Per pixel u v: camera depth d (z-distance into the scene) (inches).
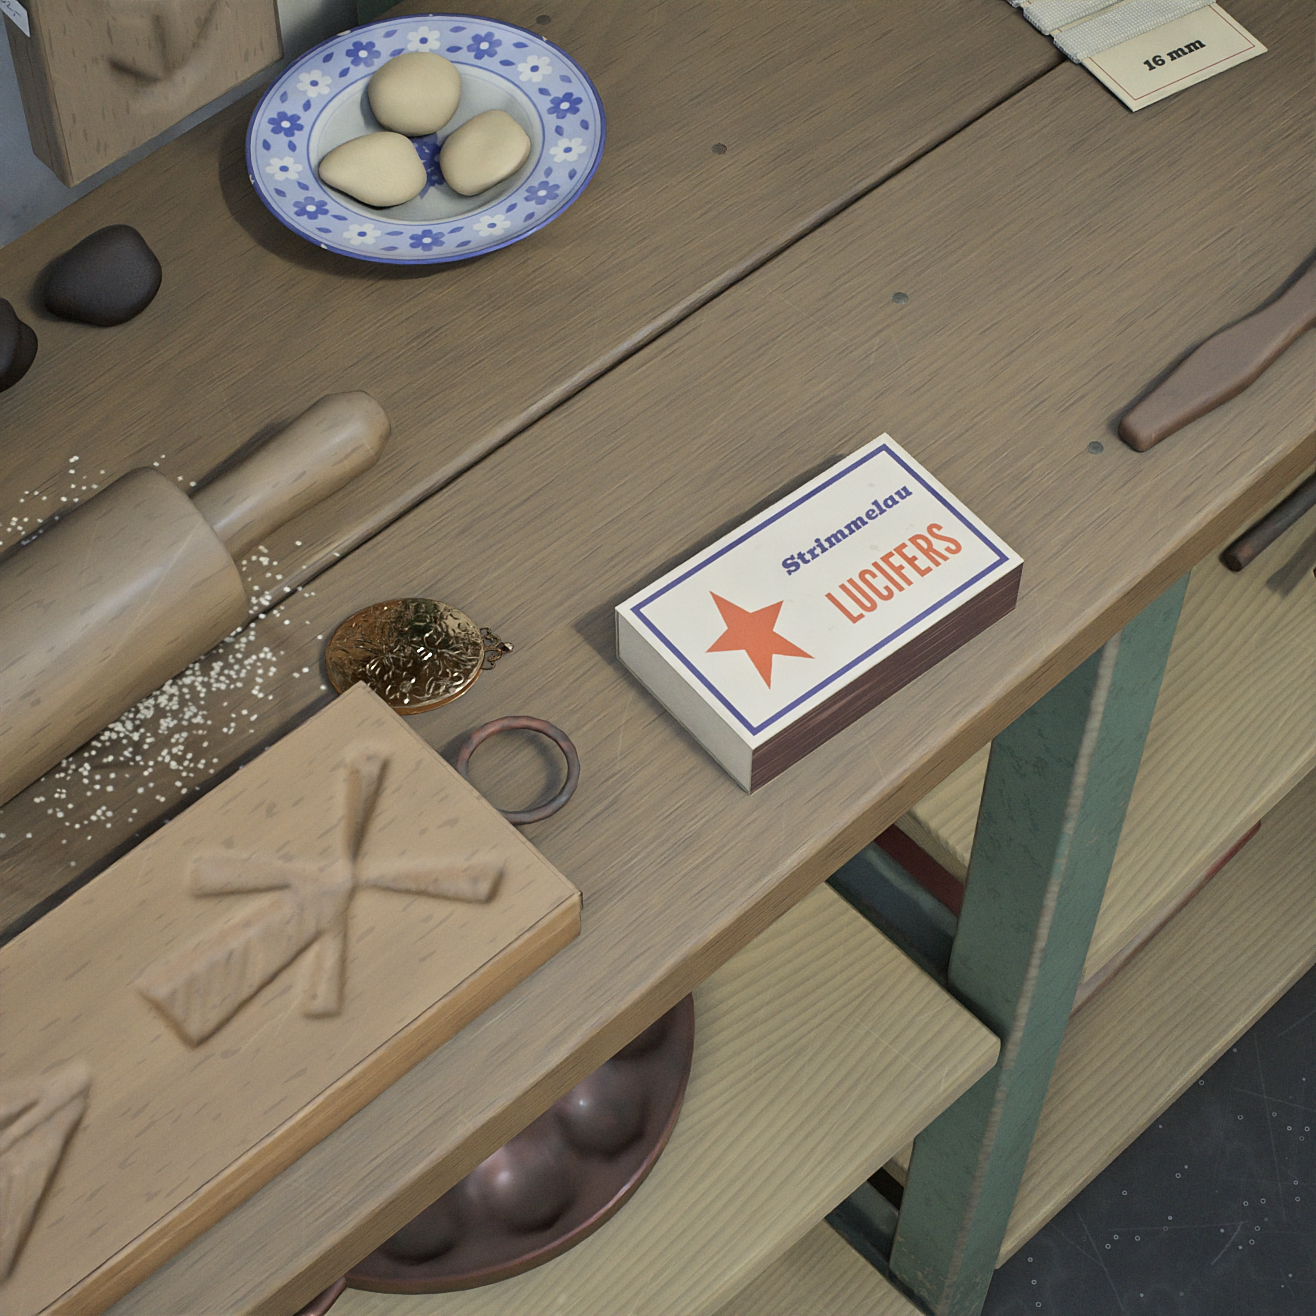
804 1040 45.34
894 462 33.44
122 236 35.62
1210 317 36.27
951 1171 51.27
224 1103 28.50
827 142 38.12
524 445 34.89
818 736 32.02
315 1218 28.75
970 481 34.59
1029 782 39.98
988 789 41.11
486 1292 42.69
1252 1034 65.93
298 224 36.05
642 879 31.22
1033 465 34.75
